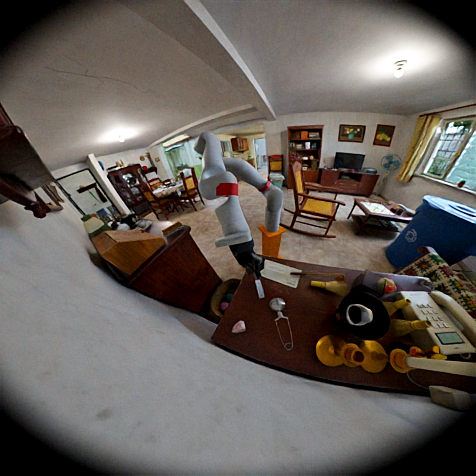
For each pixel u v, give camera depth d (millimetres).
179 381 68
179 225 594
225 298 932
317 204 1419
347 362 110
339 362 143
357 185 2136
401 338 126
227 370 130
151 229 672
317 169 2478
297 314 289
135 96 642
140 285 397
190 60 405
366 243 1166
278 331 258
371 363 111
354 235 1328
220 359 170
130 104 734
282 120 2129
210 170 303
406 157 1099
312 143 2252
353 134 1682
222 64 431
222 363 153
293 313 294
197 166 5844
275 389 94
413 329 107
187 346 176
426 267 335
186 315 544
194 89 821
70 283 113
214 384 82
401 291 223
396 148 1370
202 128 2557
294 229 1603
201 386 72
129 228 685
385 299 230
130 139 1758
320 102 1232
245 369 152
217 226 2050
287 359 188
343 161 2082
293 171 1102
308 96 1086
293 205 2298
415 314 132
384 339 146
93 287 167
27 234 87
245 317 311
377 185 2112
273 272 436
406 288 222
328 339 199
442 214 352
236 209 293
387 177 1826
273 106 1554
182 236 583
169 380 64
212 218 2321
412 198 1212
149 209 3623
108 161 2118
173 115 1381
